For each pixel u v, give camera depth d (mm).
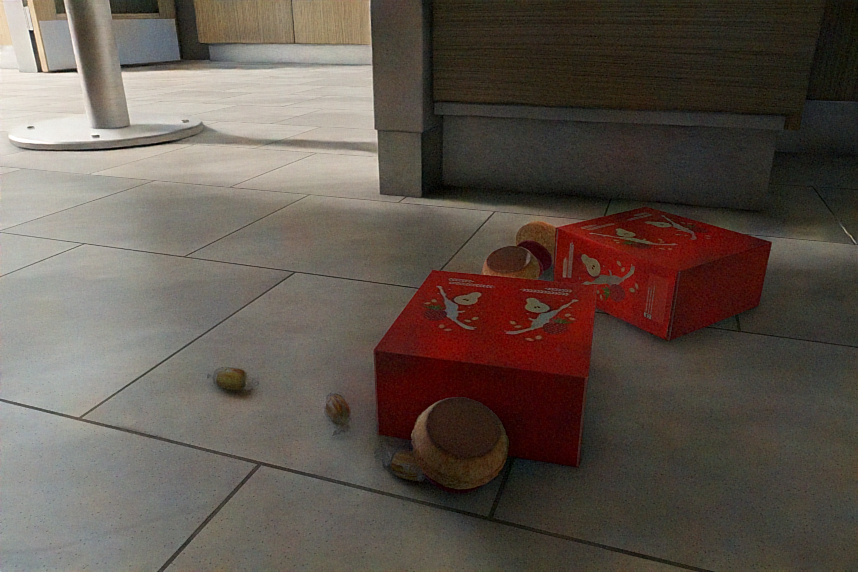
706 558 342
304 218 914
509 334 438
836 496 385
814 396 485
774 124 851
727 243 605
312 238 833
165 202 997
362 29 3475
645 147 953
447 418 375
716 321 598
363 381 509
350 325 600
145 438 443
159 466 415
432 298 493
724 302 595
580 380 387
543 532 360
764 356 541
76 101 2165
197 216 927
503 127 1013
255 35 3697
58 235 851
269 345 565
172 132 1471
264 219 911
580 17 866
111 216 930
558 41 886
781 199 988
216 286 689
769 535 357
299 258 765
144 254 782
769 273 712
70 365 536
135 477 406
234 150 1372
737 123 865
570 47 884
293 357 545
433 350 418
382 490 393
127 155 1331
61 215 936
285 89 2461
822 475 403
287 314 623
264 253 782
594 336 577
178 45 3775
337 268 735
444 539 356
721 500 383
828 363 530
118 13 3436
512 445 417
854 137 1267
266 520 370
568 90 904
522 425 409
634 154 962
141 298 661
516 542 354
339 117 1793
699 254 578
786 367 525
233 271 728
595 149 978
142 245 812
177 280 705
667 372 519
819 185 1065
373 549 350
